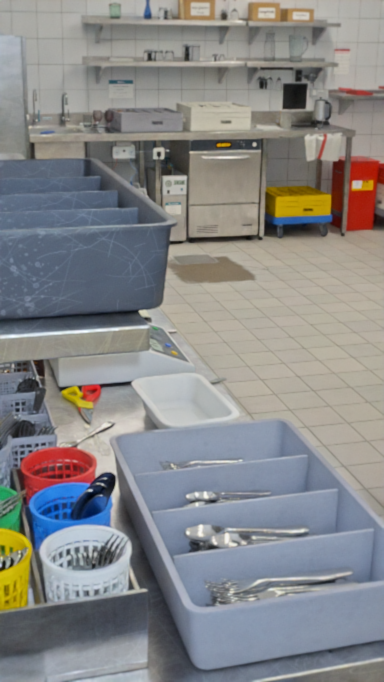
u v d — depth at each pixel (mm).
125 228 975
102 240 979
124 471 1488
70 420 1924
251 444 1689
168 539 1399
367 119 8368
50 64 7484
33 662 1135
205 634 1153
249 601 1155
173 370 2145
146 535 1393
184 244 7551
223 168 7426
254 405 4341
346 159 7716
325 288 6327
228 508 1411
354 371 4798
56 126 7556
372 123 8393
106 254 986
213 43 7783
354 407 4336
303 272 6736
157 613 1294
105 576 1140
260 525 1437
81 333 962
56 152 7128
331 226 8332
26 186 1323
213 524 1413
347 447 3919
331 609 1193
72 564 1134
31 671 1139
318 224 8408
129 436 1621
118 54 7602
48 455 1454
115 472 1702
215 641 1162
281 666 1191
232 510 1414
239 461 1646
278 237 7799
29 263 967
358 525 1403
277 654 1199
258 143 7440
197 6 7406
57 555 1216
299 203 7757
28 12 7315
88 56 7531
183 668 1184
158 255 1003
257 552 1297
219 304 5922
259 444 1694
